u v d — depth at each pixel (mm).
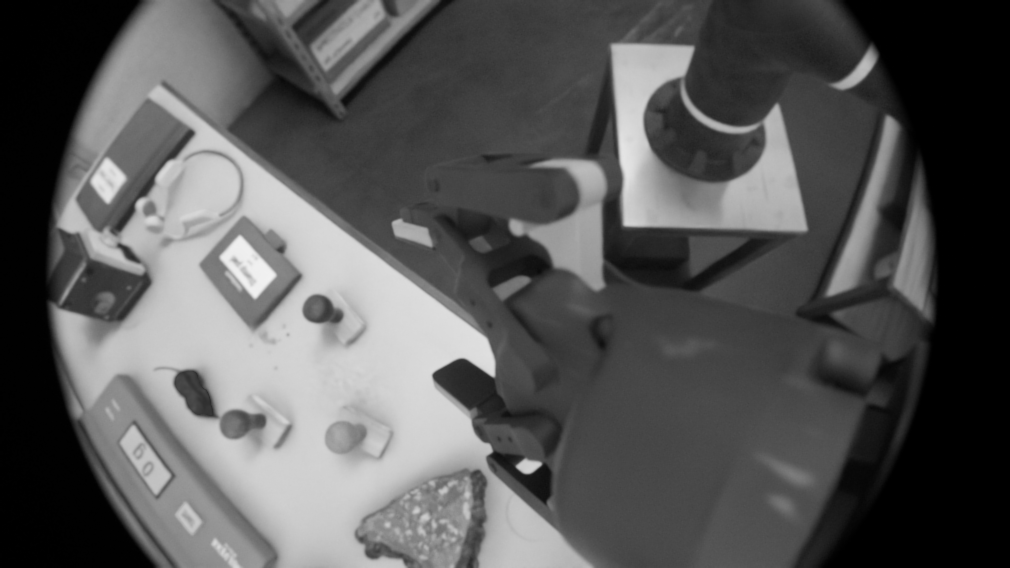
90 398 432
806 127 1329
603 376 77
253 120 1559
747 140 553
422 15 1518
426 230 147
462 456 381
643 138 624
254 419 371
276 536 372
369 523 351
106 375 438
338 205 1405
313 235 462
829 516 51
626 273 1021
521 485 154
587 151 980
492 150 1409
